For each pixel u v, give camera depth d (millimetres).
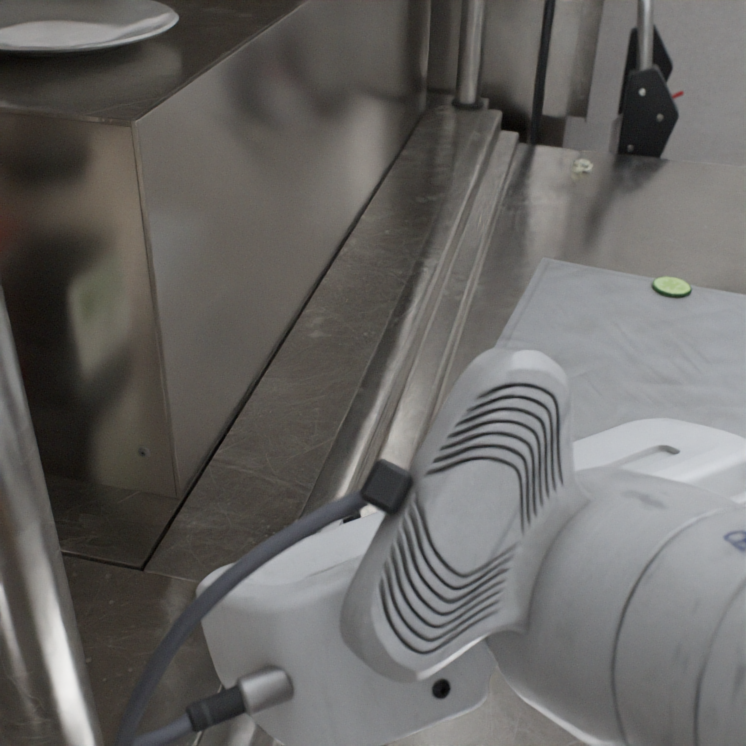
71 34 656
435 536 225
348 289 961
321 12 844
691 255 1162
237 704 252
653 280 1089
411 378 882
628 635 207
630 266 1132
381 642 221
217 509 675
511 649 246
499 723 587
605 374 927
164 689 544
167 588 610
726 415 873
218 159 654
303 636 254
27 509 320
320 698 257
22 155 556
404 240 1063
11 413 301
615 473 259
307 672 256
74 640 370
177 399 646
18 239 591
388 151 1233
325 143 923
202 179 632
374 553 234
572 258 1146
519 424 236
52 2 708
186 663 560
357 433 755
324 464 723
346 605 235
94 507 674
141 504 678
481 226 1177
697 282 1101
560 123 1540
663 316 1028
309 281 941
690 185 1358
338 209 1014
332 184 973
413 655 224
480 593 233
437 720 270
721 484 309
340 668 256
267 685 255
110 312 605
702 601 194
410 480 234
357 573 237
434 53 1525
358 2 967
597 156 1450
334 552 303
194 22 725
